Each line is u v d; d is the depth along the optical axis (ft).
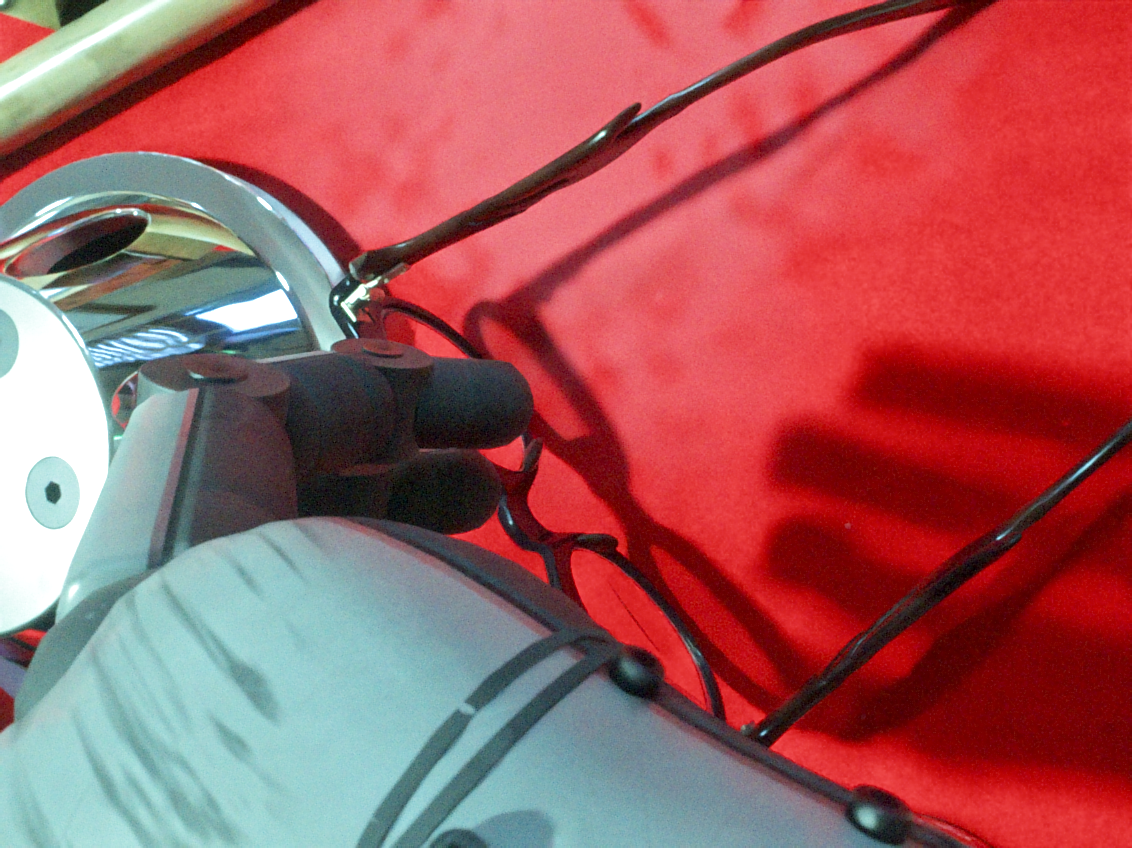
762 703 0.627
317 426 0.321
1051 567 0.567
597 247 0.664
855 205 0.604
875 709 0.603
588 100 0.665
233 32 0.770
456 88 0.701
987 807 0.581
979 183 0.579
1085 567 0.561
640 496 0.655
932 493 0.590
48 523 0.617
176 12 0.722
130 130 0.808
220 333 0.660
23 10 0.731
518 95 0.684
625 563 0.637
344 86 0.734
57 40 0.752
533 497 0.683
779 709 0.513
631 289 0.656
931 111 0.588
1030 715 0.572
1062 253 0.564
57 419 0.613
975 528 0.581
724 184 0.633
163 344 0.635
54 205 0.785
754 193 0.626
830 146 0.609
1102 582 0.558
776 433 0.623
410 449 0.384
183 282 0.668
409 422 0.376
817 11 0.611
